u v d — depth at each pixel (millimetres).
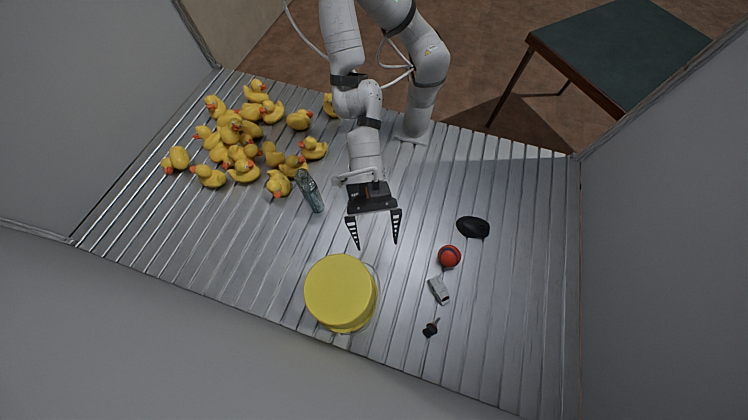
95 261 636
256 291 754
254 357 298
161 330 272
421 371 686
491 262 794
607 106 1215
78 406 115
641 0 1514
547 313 736
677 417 454
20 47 619
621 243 674
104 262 683
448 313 734
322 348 569
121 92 840
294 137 984
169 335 265
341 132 996
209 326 375
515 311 737
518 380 670
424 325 721
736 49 539
